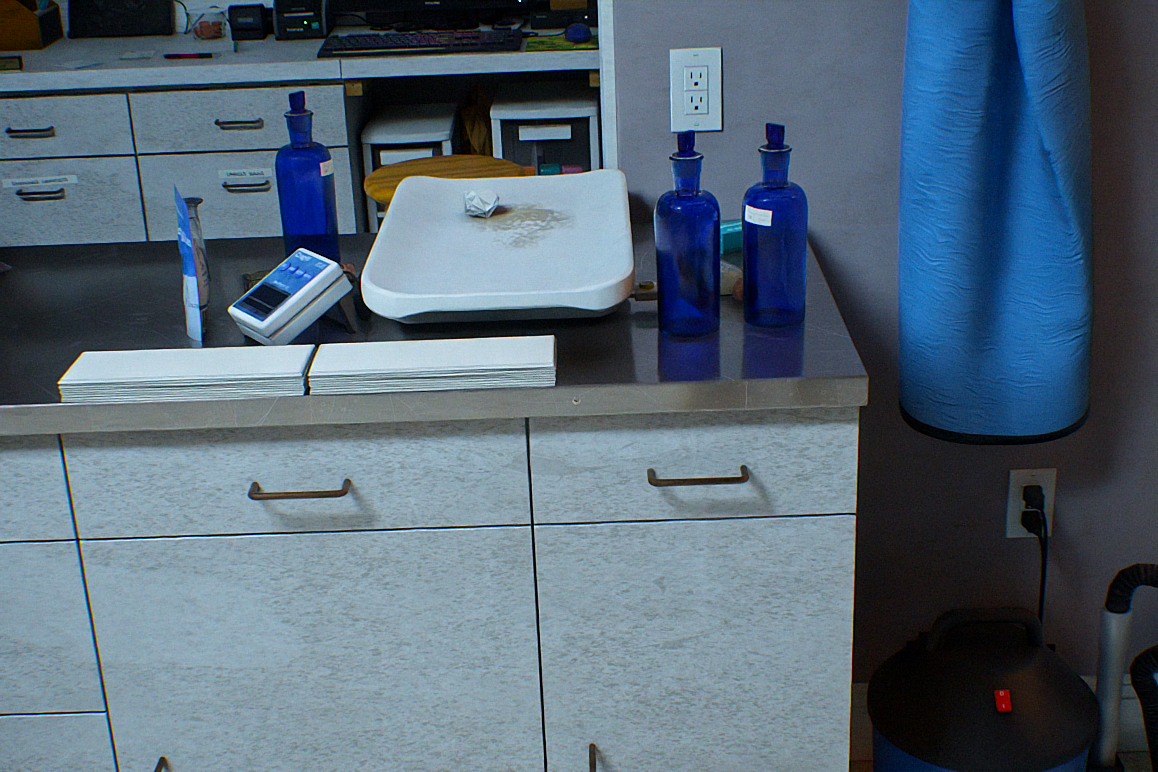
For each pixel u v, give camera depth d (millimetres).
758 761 1918
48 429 1737
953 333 2216
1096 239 2305
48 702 1890
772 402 1723
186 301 1899
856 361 1750
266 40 3859
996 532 2480
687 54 2204
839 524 1801
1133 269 2322
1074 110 2104
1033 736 2105
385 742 1909
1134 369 2379
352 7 3844
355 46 3632
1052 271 2210
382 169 3345
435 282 1842
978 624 2249
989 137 2132
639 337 1845
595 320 1904
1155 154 2259
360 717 1896
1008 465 2437
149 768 1924
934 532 2480
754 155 2261
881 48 2205
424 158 3419
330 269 1848
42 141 3670
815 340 1814
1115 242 2307
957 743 2111
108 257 2219
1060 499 2458
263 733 1905
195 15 4009
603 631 1852
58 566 1823
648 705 1889
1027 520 2437
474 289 1810
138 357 1774
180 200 1868
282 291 1851
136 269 2162
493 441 1764
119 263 2191
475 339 1787
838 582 1828
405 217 2050
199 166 3691
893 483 2449
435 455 1770
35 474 1780
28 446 1768
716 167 2267
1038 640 2188
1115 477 2445
